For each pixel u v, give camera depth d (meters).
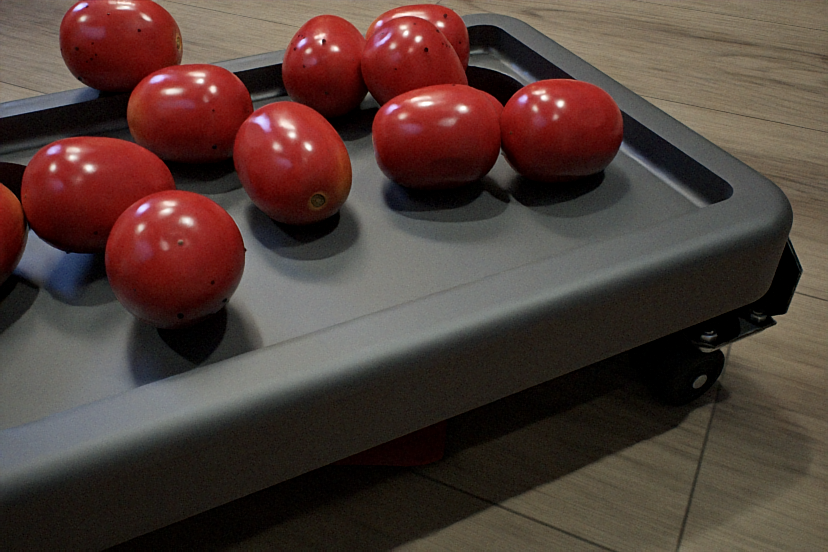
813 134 0.652
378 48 0.406
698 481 0.388
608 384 0.437
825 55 0.771
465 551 0.359
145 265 0.273
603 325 0.325
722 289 0.350
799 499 0.380
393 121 0.368
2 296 0.334
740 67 0.750
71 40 0.408
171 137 0.388
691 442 0.406
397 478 0.389
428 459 0.386
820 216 0.561
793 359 0.452
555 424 0.415
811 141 0.643
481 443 0.406
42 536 0.254
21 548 0.253
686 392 0.420
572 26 0.827
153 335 0.316
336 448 0.294
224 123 0.387
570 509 0.376
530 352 0.313
